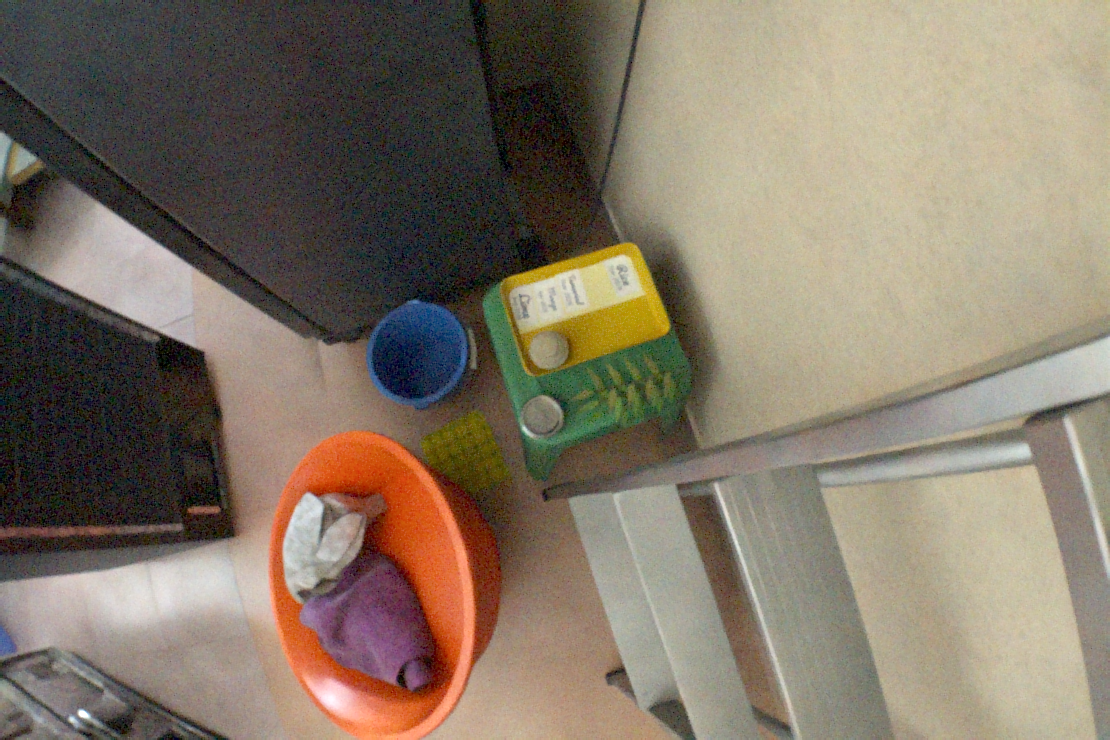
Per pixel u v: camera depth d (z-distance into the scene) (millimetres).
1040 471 155
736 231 667
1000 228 274
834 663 357
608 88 970
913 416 219
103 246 1373
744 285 697
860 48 336
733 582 1153
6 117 336
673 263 961
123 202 530
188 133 491
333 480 944
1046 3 181
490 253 1072
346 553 880
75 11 295
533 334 834
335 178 680
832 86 386
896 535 486
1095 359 131
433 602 893
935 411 206
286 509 913
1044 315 257
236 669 1065
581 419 804
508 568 1159
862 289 447
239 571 1134
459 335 1095
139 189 539
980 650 367
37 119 362
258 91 486
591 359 829
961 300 328
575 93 1227
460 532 702
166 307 1317
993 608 347
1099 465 131
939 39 262
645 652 858
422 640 837
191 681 1046
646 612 874
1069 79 188
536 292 850
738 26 480
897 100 323
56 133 391
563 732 1056
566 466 1223
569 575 1157
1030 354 167
